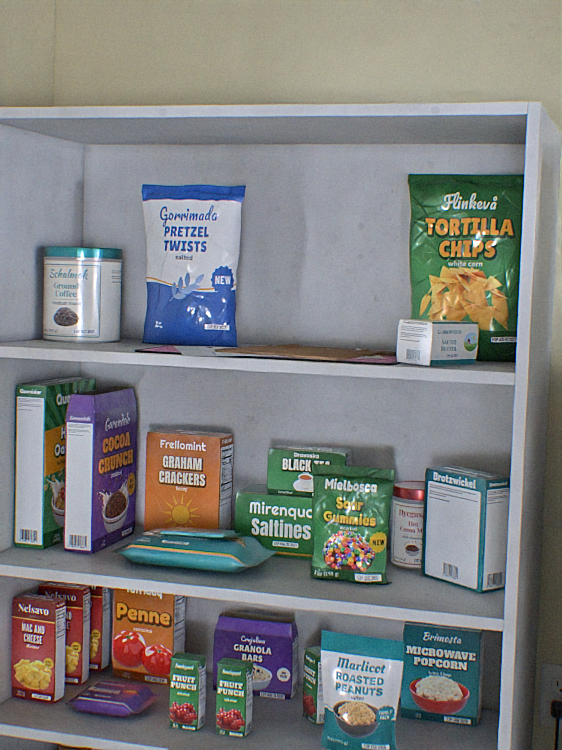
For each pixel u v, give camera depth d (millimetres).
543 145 1792
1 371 2092
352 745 1964
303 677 2126
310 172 2221
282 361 1865
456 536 1975
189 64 2285
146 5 2301
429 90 2159
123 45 2320
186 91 2290
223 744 1992
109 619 2348
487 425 2160
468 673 2101
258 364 1876
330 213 2216
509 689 1795
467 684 2103
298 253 2238
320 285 2231
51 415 2141
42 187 2195
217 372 2300
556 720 2112
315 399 2248
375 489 1958
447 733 2070
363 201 2197
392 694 1952
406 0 2160
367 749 1957
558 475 2141
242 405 2290
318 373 1850
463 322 1880
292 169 2231
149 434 2209
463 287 1969
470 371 1783
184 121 1933
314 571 1994
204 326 2126
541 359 1950
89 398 2103
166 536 2050
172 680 2049
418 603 1867
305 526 2122
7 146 2071
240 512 2153
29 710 2117
